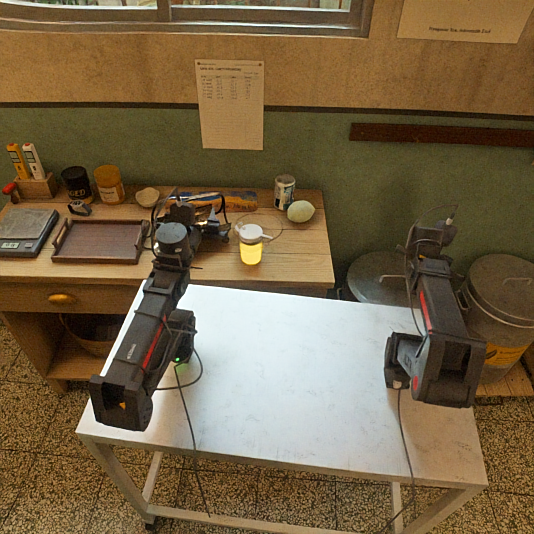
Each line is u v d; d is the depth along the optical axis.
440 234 0.863
